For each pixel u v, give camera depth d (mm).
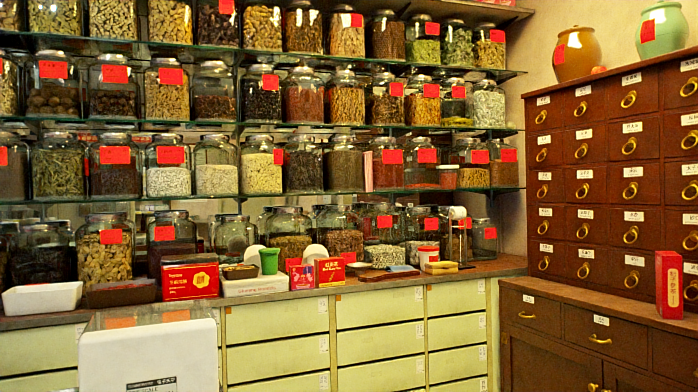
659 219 1875
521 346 2364
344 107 2533
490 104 2858
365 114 2712
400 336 2346
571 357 2062
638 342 1766
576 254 2259
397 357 2378
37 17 2031
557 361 2148
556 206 2378
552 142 2376
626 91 1990
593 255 2168
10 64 2007
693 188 1745
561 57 2351
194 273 2023
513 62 3062
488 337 2535
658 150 1870
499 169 2880
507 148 3140
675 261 1685
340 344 2234
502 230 3212
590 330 1965
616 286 2063
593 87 2142
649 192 1910
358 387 2267
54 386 1818
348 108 2538
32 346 1792
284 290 2138
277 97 2403
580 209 2230
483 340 2523
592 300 1997
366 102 2701
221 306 2039
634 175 1967
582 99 2199
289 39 2431
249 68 2395
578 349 2027
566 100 2286
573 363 2063
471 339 2495
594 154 2148
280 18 2415
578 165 2234
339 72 2556
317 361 2194
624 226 2018
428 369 2408
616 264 2059
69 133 2103
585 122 2188
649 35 1948
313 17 2461
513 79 3067
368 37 2675
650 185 1905
